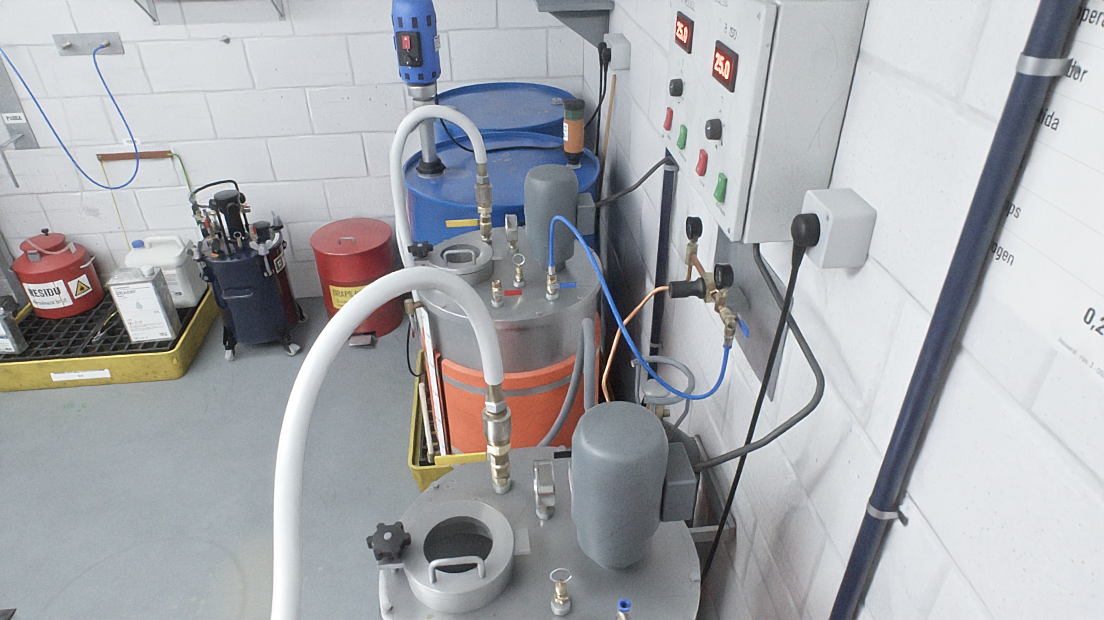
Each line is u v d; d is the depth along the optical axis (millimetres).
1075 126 520
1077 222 524
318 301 3379
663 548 952
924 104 699
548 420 1591
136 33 2702
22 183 2968
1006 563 627
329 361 720
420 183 1998
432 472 2269
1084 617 545
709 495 1532
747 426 1266
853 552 842
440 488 1047
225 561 2144
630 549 875
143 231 3142
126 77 2784
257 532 2234
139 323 2805
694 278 1534
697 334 1541
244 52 2781
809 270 977
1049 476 571
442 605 869
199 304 3139
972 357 658
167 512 2307
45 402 2779
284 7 2706
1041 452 578
